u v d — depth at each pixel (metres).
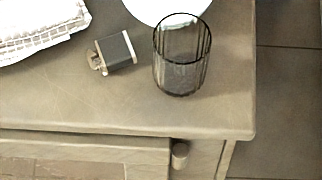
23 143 0.969
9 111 0.927
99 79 0.947
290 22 1.765
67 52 0.961
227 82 0.950
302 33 1.755
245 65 0.960
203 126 0.926
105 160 1.012
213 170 1.111
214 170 1.111
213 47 0.969
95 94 0.939
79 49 0.963
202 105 0.937
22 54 0.938
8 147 0.985
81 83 0.944
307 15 1.774
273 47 1.738
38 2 0.918
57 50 0.962
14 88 0.940
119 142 0.969
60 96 0.937
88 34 0.972
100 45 0.945
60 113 0.928
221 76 0.953
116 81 0.947
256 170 1.620
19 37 0.911
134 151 0.975
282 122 1.665
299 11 1.778
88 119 0.926
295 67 1.719
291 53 1.733
